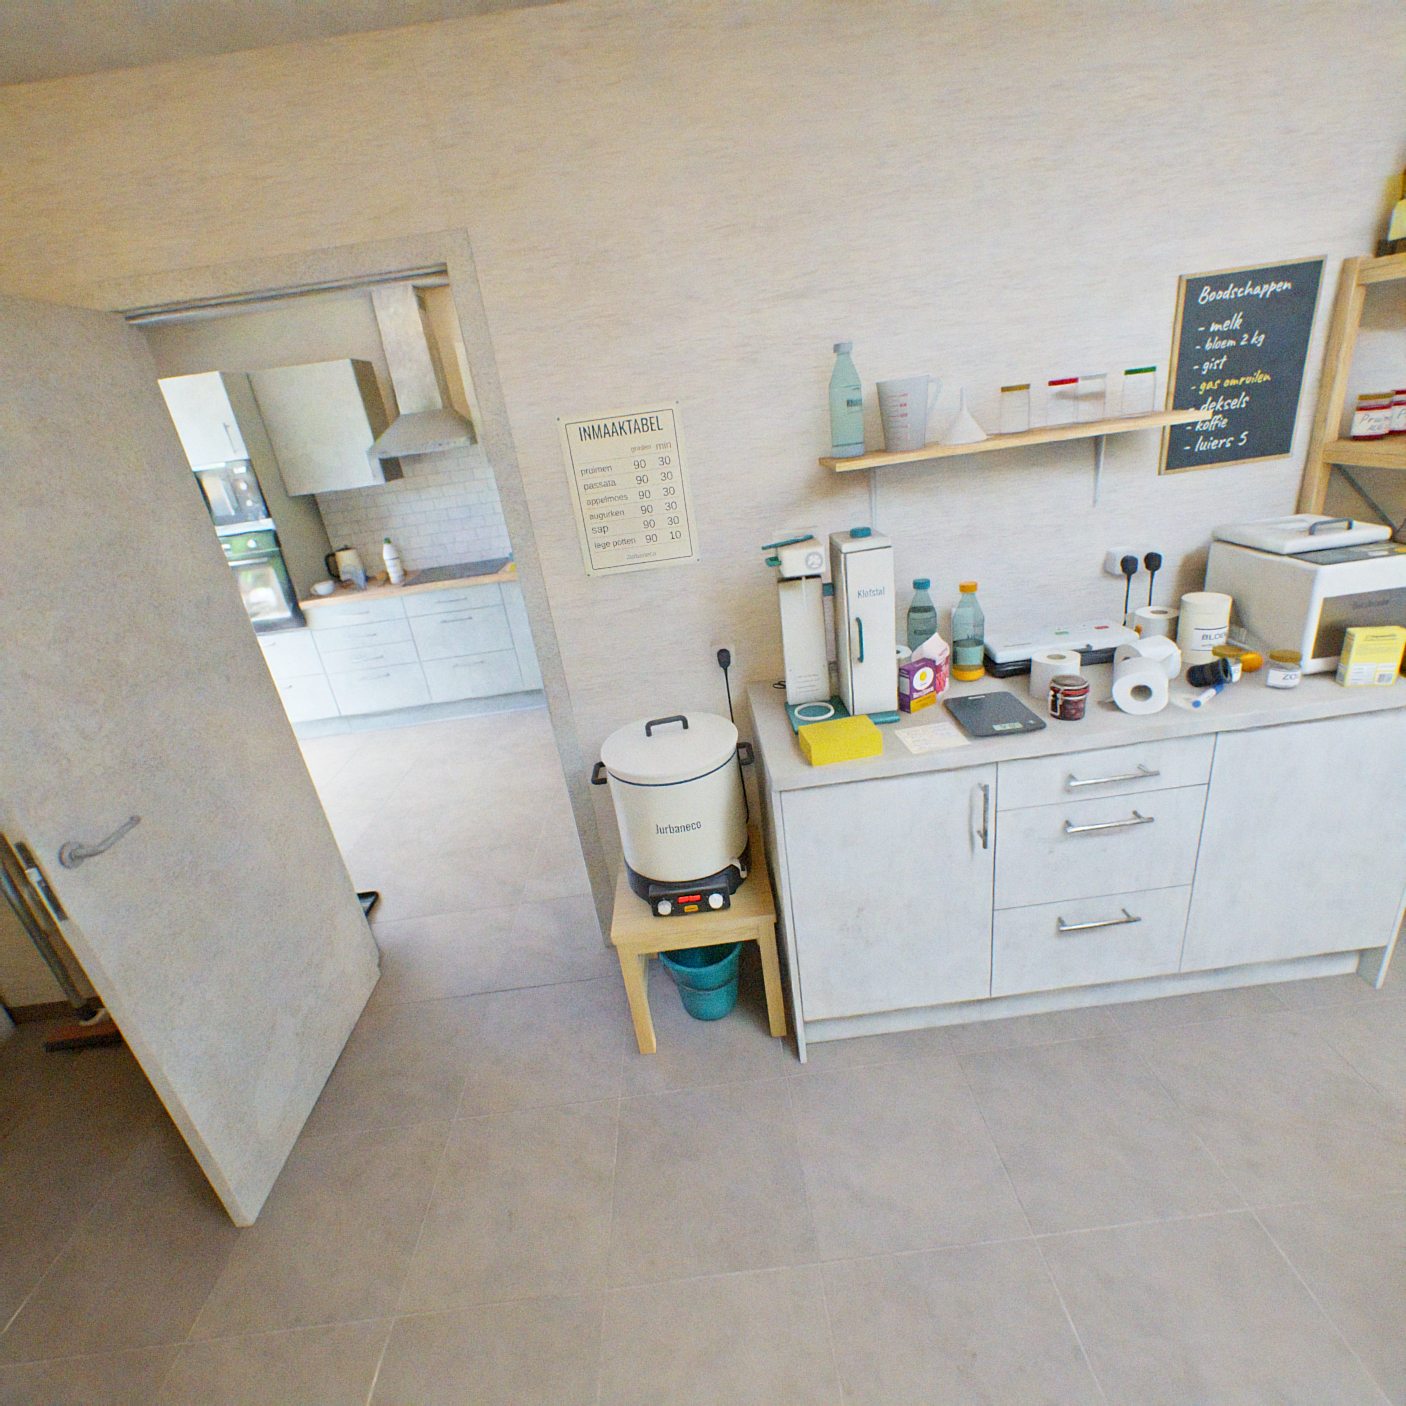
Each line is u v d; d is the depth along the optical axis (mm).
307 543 4481
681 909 1893
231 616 1965
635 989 1964
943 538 2011
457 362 4394
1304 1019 1883
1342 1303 1334
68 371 1540
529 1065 2073
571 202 1677
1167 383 1879
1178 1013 1949
